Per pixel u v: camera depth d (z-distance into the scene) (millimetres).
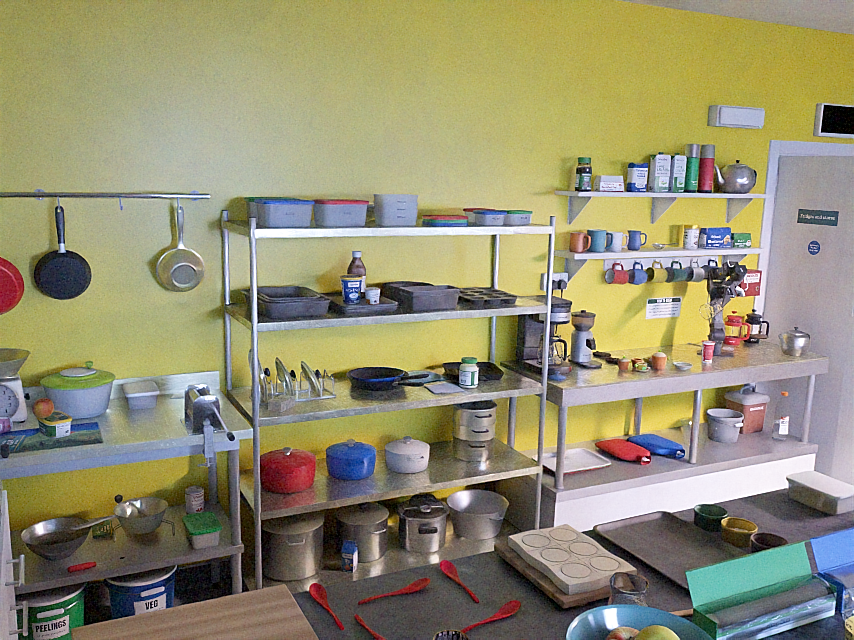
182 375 3383
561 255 4038
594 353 4255
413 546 3667
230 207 3361
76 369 3067
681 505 4101
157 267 3213
